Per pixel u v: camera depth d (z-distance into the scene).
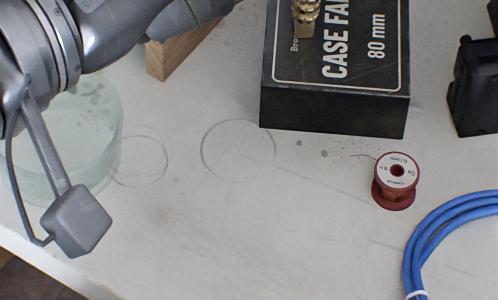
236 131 0.800
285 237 0.750
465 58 0.769
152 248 0.742
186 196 0.767
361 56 0.789
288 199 0.768
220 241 0.747
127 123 0.801
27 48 0.599
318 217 0.760
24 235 0.745
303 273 0.735
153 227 0.752
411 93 0.825
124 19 0.624
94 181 0.772
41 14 0.609
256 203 0.765
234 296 0.723
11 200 0.761
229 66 0.835
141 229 0.750
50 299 1.600
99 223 0.574
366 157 0.790
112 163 0.781
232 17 0.863
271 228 0.754
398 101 0.772
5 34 0.595
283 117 0.792
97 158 0.783
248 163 0.784
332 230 0.754
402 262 0.733
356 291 0.728
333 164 0.786
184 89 0.821
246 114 0.809
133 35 0.631
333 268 0.737
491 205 0.766
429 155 0.793
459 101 0.787
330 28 0.803
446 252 0.747
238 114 0.809
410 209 0.766
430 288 0.731
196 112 0.809
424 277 0.736
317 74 0.778
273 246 0.746
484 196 0.768
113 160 0.782
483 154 0.795
